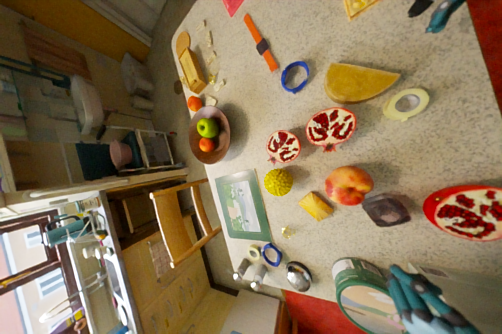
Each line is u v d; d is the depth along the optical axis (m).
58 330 1.026
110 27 1.483
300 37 0.321
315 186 0.349
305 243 0.383
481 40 0.578
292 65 0.320
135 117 1.885
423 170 0.250
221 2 0.416
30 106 1.148
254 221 0.460
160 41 1.698
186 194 1.861
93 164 1.324
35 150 1.118
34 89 1.188
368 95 0.255
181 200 1.946
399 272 0.161
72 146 1.303
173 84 1.681
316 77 0.316
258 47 0.367
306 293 0.402
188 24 0.498
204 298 1.526
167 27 1.595
